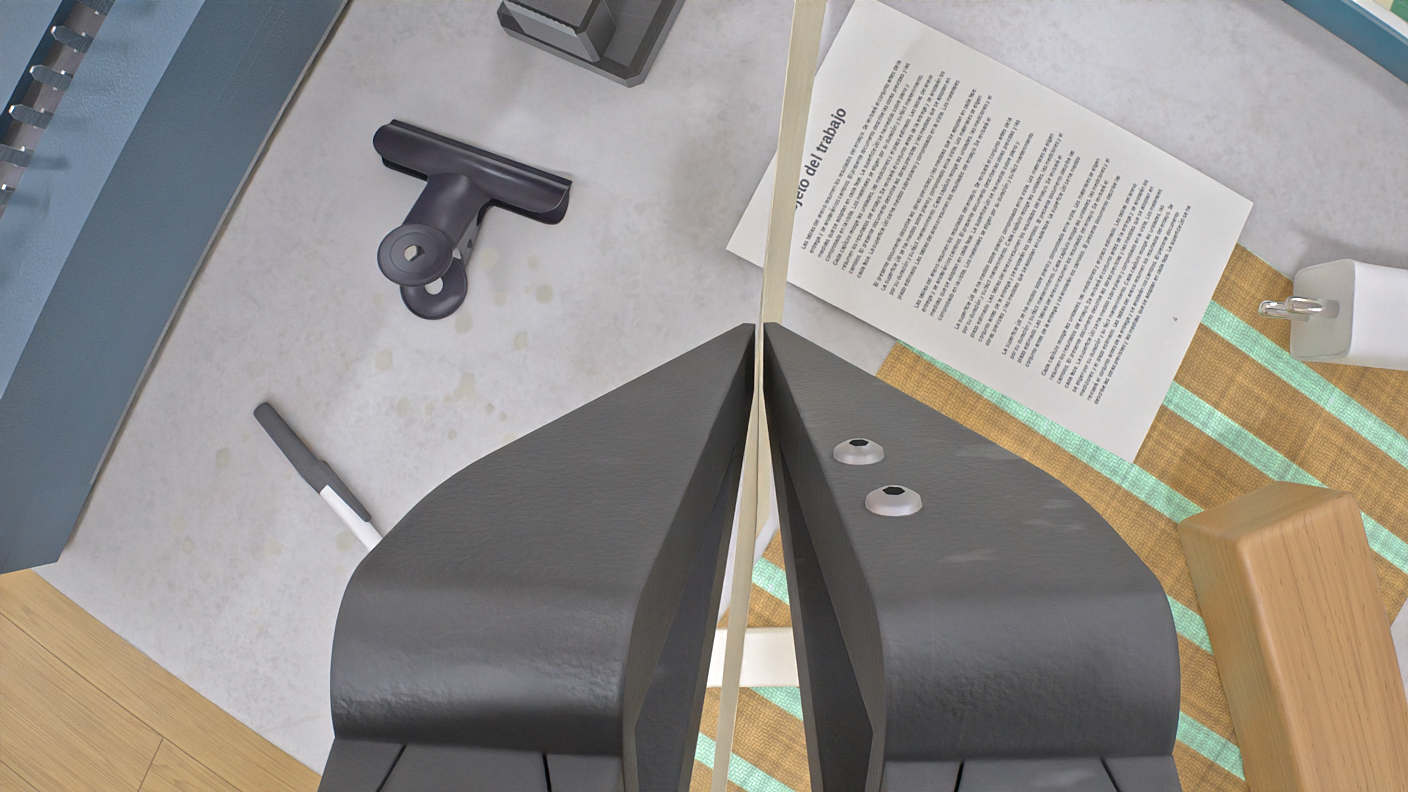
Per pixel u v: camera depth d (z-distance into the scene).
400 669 0.072
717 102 0.435
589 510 0.087
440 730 0.073
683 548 0.093
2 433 0.364
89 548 0.450
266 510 0.444
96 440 0.429
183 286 0.436
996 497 0.088
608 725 0.072
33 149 0.360
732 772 0.426
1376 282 0.363
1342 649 0.328
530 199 0.423
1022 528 0.082
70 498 0.430
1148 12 0.424
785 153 0.260
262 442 0.445
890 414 0.108
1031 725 0.070
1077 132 0.423
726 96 0.435
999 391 0.423
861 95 0.429
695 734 0.114
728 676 0.176
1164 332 0.418
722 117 0.435
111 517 0.449
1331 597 0.328
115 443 0.450
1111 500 0.419
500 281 0.439
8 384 0.355
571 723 0.072
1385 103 0.415
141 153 0.364
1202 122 0.421
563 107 0.439
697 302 0.434
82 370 0.395
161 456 0.448
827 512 0.094
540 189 0.424
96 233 0.363
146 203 0.383
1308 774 0.327
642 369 0.434
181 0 0.353
